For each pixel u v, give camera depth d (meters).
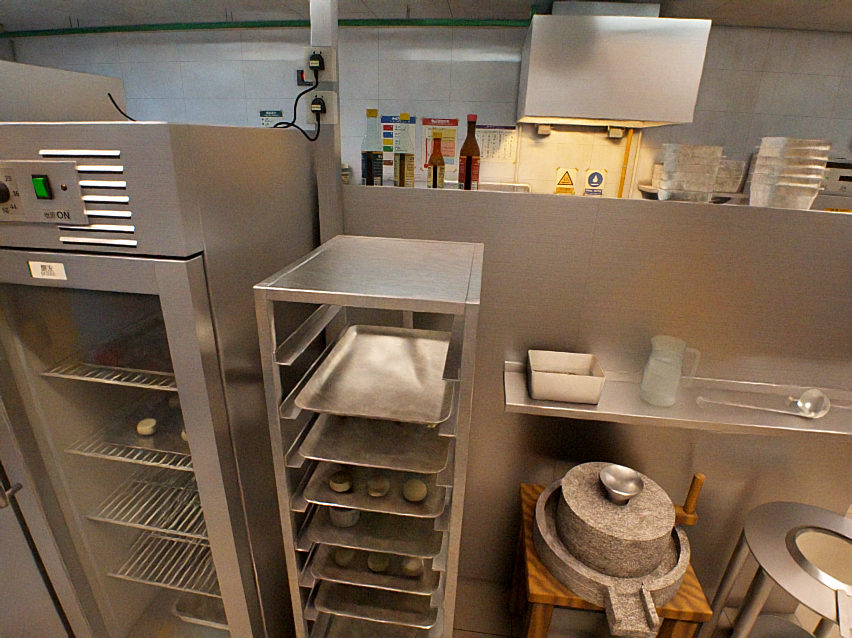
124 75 3.977
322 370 1.097
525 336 1.525
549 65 2.653
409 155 1.484
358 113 3.837
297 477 1.424
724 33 3.271
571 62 2.632
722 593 1.507
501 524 1.831
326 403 0.985
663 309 1.428
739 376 1.472
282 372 1.254
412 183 1.529
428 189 1.396
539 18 2.573
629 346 1.488
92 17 3.537
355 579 1.133
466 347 0.811
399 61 3.649
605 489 1.353
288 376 1.298
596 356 1.516
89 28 3.493
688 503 1.289
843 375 1.422
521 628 1.752
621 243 1.374
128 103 4.064
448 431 0.899
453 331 1.054
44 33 3.548
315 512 1.173
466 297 0.807
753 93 3.382
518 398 1.403
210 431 0.937
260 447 1.152
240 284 0.996
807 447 1.529
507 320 1.513
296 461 0.986
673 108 2.642
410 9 3.270
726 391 1.476
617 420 1.344
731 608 1.833
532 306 1.484
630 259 1.387
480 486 1.775
